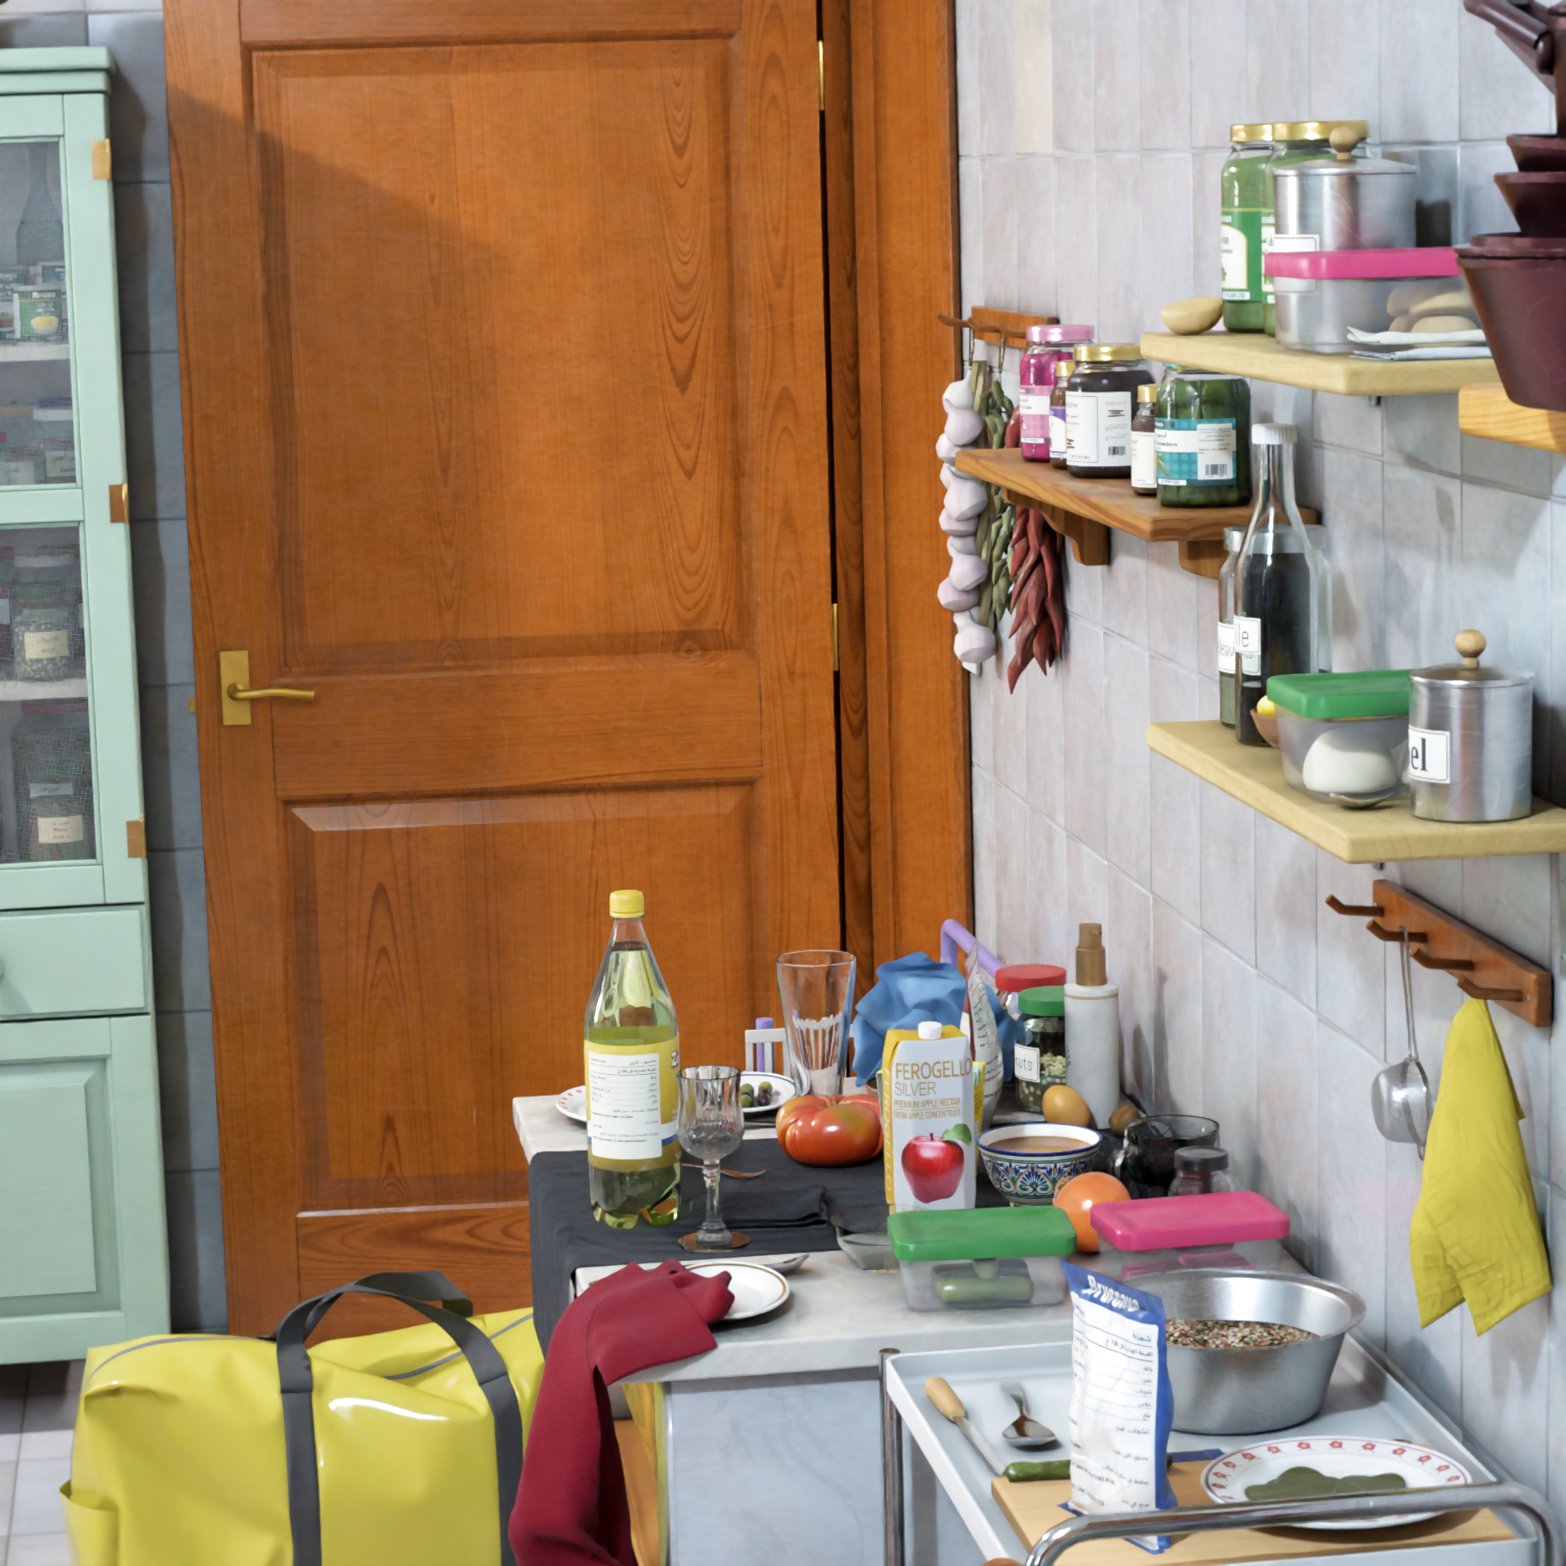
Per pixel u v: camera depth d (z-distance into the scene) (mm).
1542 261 1979
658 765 5952
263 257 5793
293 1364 4911
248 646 5866
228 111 5747
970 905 5025
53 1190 5623
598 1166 3732
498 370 5844
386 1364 5052
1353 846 2726
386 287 5810
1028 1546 2897
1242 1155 3767
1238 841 3723
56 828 5653
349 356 5820
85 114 5409
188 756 6016
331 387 5824
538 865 5960
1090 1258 3600
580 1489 3376
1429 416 3085
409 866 5941
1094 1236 3587
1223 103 3642
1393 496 3188
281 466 5839
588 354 5853
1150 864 4078
